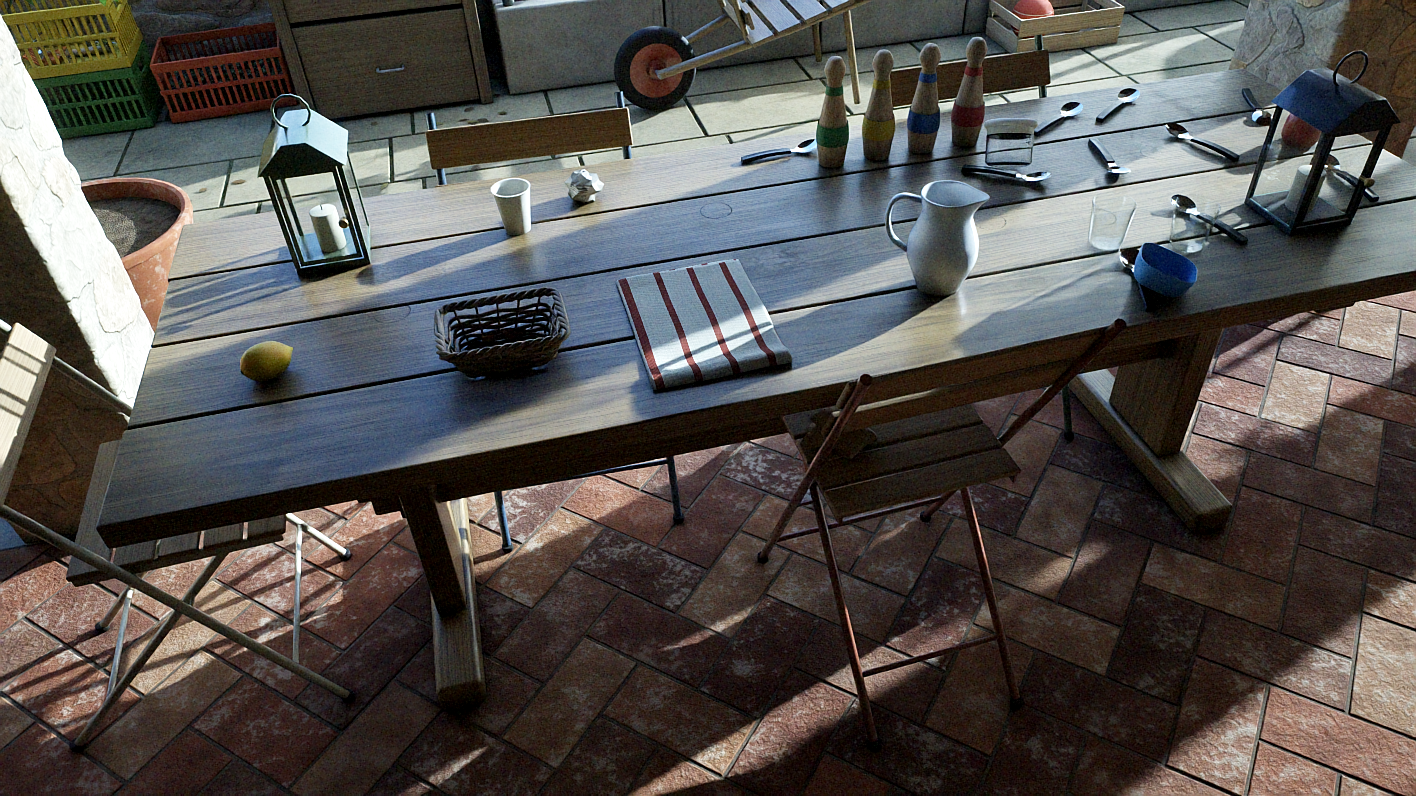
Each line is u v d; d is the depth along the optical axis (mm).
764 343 1624
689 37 4127
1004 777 1865
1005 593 2193
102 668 2120
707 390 1549
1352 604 2139
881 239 1871
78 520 2398
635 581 2251
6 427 1632
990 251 1827
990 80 2331
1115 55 4455
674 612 2182
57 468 2294
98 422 2245
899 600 2187
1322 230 1844
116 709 2039
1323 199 1800
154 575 2311
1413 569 2205
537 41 4215
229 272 1857
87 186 2813
